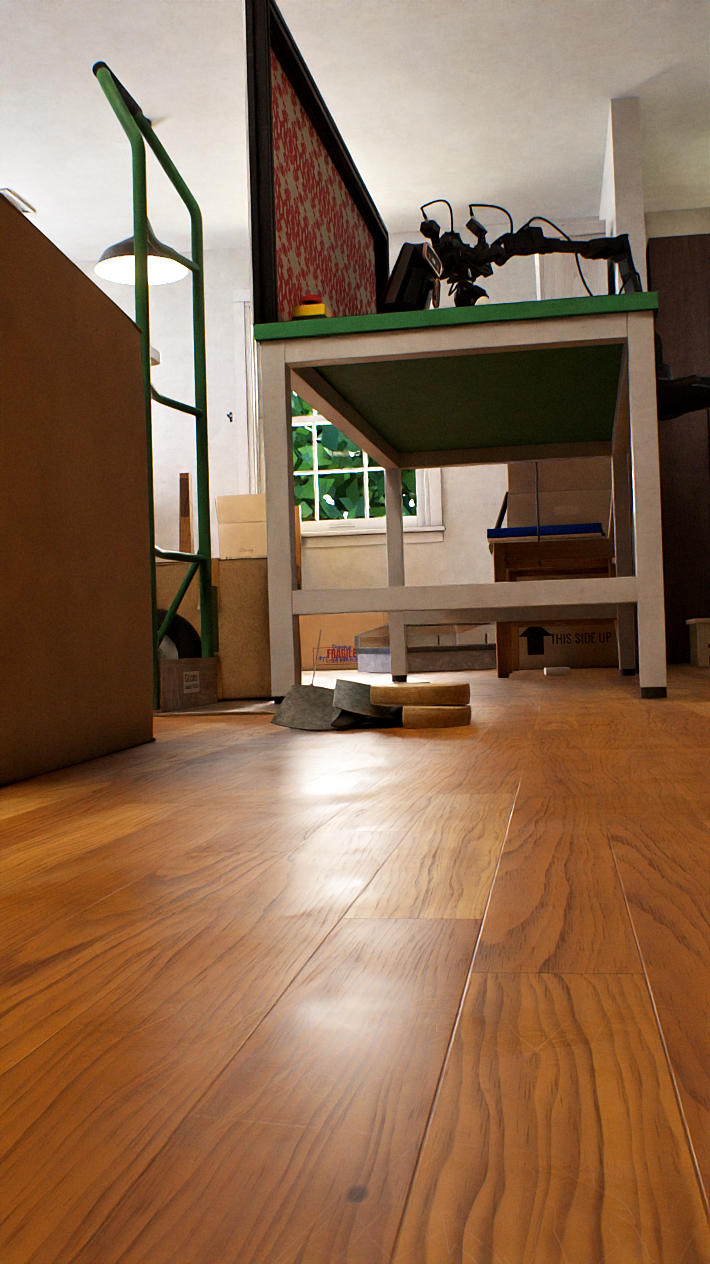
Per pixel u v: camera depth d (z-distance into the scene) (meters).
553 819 0.733
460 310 2.252
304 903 0.513
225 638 2.656
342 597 2.301
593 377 2.748
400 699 1.603
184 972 0.407
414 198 6.215
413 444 3.591
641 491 2.197
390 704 1.612
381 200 6.229
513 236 3.110
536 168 5.862
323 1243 0.217
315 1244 0.216
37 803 0.896
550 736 1.380
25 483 1.088
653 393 2.194
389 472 3.747
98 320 1.324
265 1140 0.264
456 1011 0.354
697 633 4.435
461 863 0.596
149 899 0.531
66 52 4.564
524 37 4.568
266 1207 0.232
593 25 4.488
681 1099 0.279
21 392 1.084
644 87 5.014
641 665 2.196
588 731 1.436
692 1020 0.337
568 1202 0.229
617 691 2.524
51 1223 0.227
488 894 0.519
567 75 4.890
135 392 1.473
